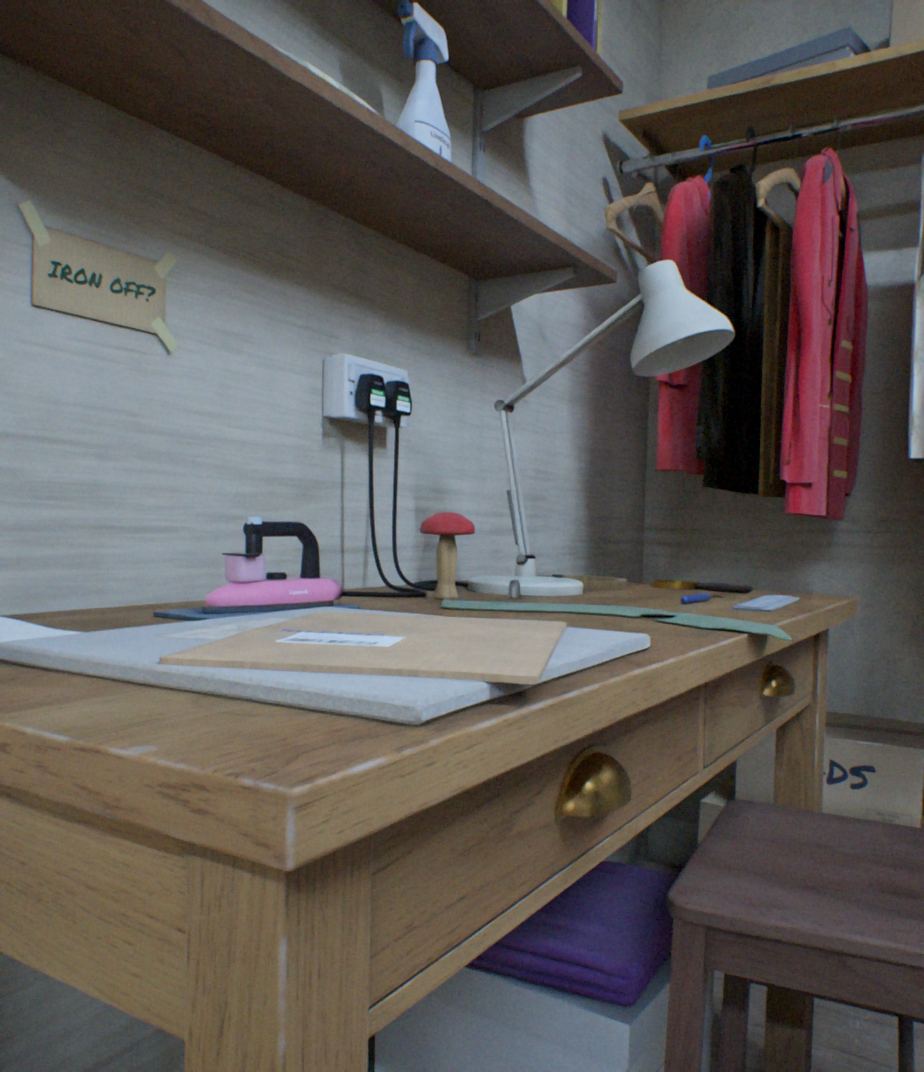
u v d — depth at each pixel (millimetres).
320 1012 389
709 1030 1349
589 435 2014
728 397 1740
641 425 2281
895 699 2024
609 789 619
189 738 388
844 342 1791
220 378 1089
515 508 1310
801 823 1243
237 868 380
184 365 1042
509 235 1314
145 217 990
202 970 393
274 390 1166
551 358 1838
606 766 633
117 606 950
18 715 425
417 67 1229
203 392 1067
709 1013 1345
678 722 814
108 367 957
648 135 2017
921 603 1993
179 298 1033
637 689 602
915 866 1090
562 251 1383
